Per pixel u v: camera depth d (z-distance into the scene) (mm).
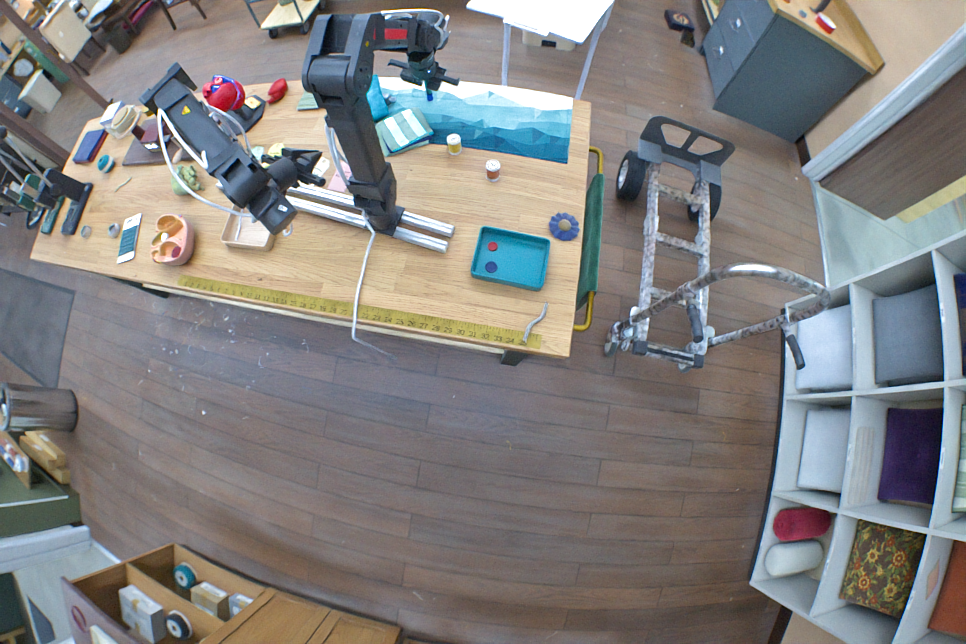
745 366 1650
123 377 1608
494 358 1653
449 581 1467
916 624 446
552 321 766
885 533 792
